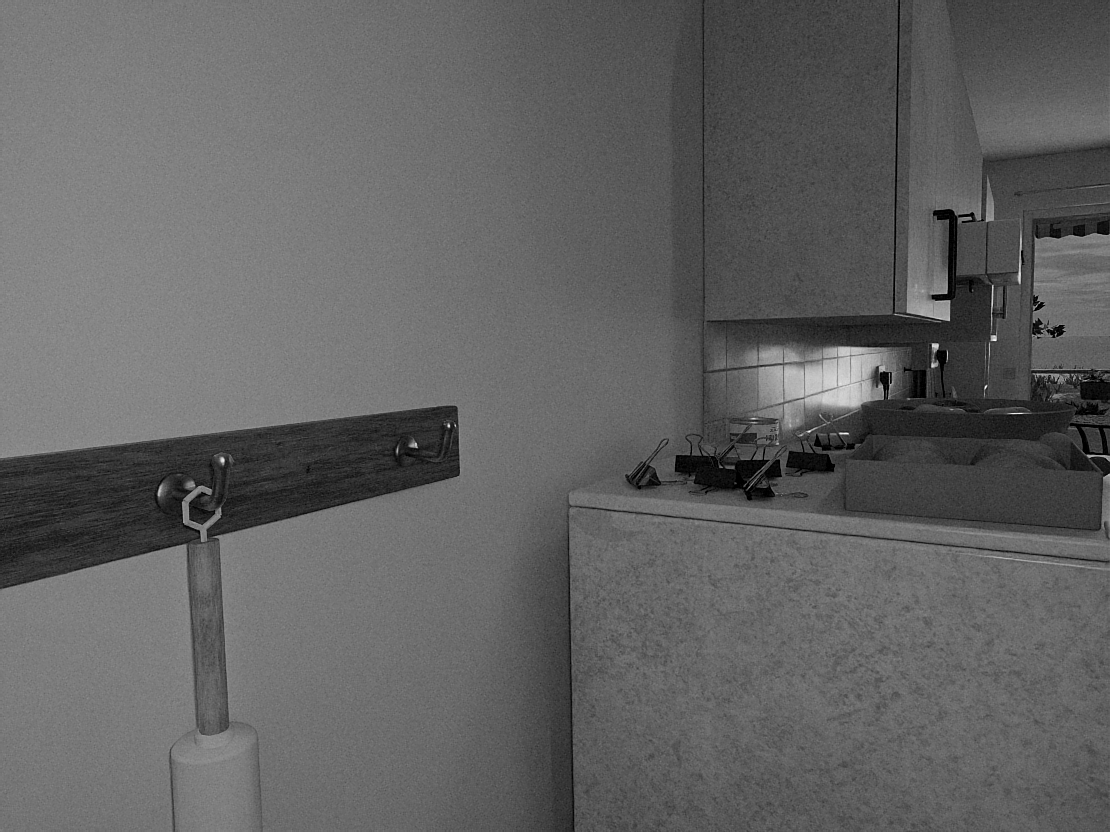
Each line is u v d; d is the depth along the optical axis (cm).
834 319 143.9
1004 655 66.4
